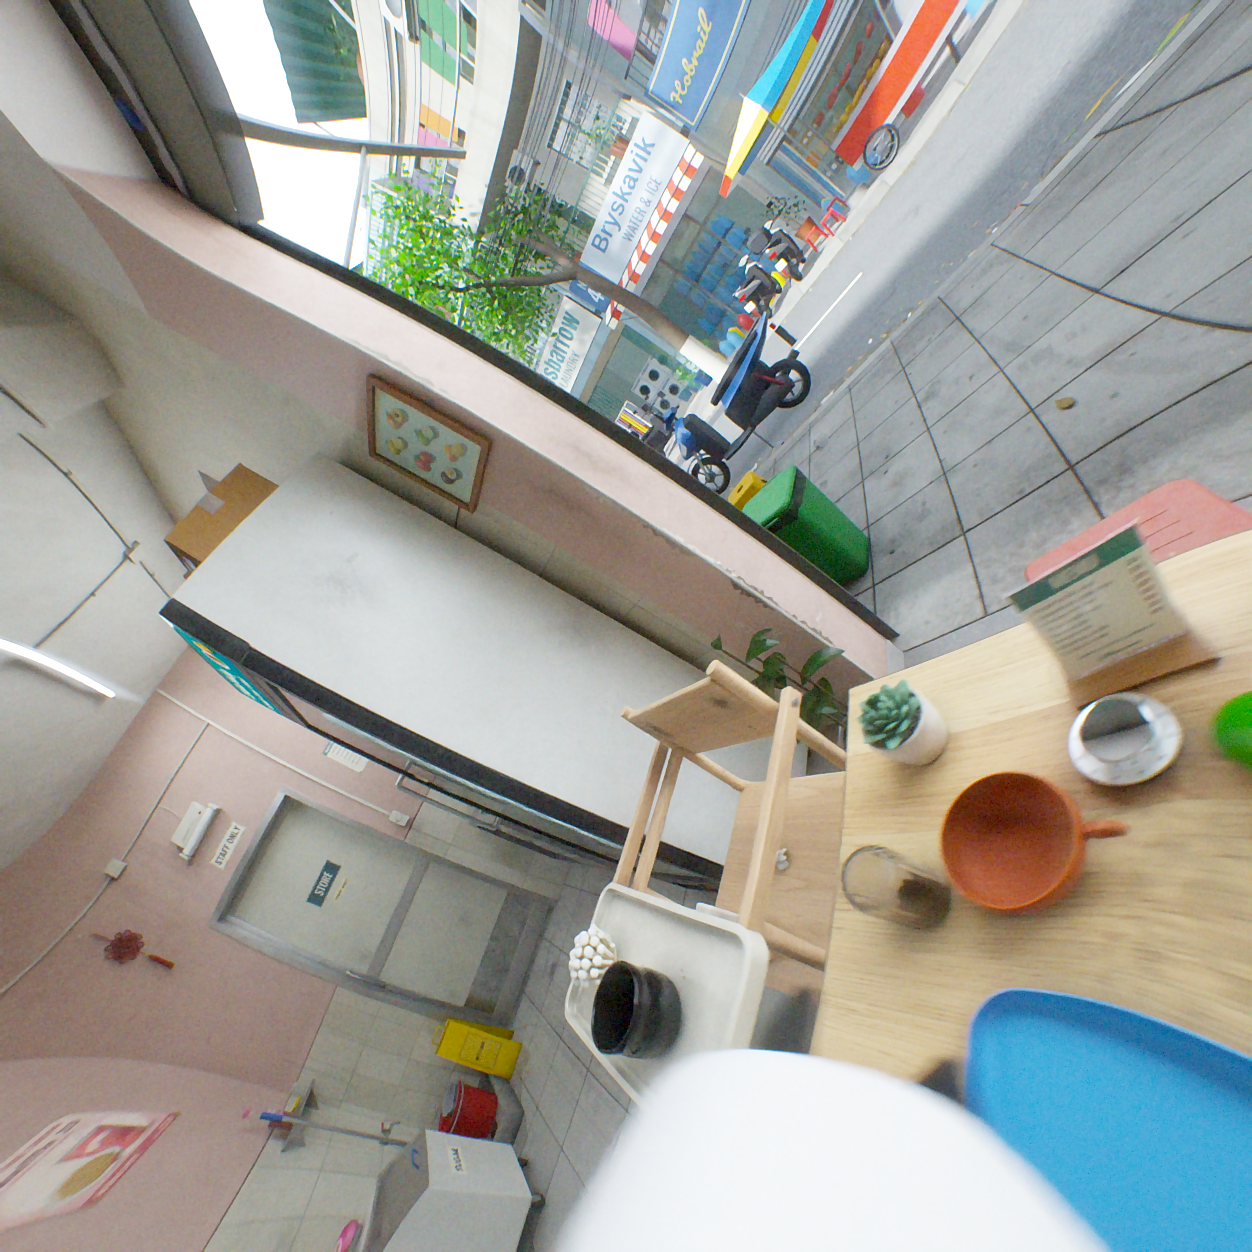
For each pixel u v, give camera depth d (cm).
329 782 257.2
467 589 113.9
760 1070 5.0
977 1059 23.2
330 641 92.9
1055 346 117.6
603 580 125.0
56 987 153.0
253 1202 124.5
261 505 95.5
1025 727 35.0
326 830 255.1
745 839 88.6
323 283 85.0
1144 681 25.7
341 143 123.6
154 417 119.3
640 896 69.9
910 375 205.6
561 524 111.3
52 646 140.4
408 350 88.8
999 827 32.4
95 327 91.9
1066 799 25.0
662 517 105.0
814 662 103.7
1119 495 83.8
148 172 72.3
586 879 271.4
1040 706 34.4
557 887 297.8
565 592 128.2
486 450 95.2
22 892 158.4
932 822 39.5
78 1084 141.3
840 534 169.0
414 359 88.5
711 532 111.8
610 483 101.2
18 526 113.4
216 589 84.2
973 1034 24.1
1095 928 22.2
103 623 163.9
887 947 36.6
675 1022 47.2
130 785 197.3
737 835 91.5
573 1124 147.4
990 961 27.6
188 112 64.7
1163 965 19.0
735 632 126.0
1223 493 64.9
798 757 147.0
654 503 105.7
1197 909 18.9
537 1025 223.5
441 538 116.0
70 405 97.9
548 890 294.2
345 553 101.8
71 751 167.9
